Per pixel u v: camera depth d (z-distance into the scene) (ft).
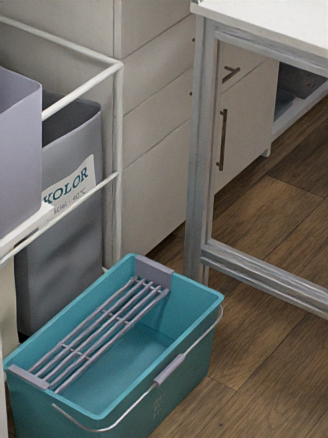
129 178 9.267
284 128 11.674
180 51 9.196
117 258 9.402
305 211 10.898
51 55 8.886
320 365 9.301
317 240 10.561
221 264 9.249
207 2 8.066
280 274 9.037
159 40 8.863
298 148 11.720
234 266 9.141
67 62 8.823
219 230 10.630
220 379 9.143
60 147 8.246
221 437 8.671
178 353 8.456
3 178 6.420
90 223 9.042
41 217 6.840
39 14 8.744
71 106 8.699
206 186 8.924
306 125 12.059
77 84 8.877
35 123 6.472
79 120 8.747
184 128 9.735
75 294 9.224
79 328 8.588
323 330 9.624
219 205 10.928
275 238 10.564
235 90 10.274
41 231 8.294
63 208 8.636
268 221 10.759
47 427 8.179
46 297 8.948
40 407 8.088
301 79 11.916
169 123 9.484
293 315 9.757
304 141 11.824
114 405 7.817
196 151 8.782
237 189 11.137
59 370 8.271
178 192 10.081
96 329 8.990
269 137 11.276
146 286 8.973
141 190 9.508
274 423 8.798
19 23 8.748
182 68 9.325
